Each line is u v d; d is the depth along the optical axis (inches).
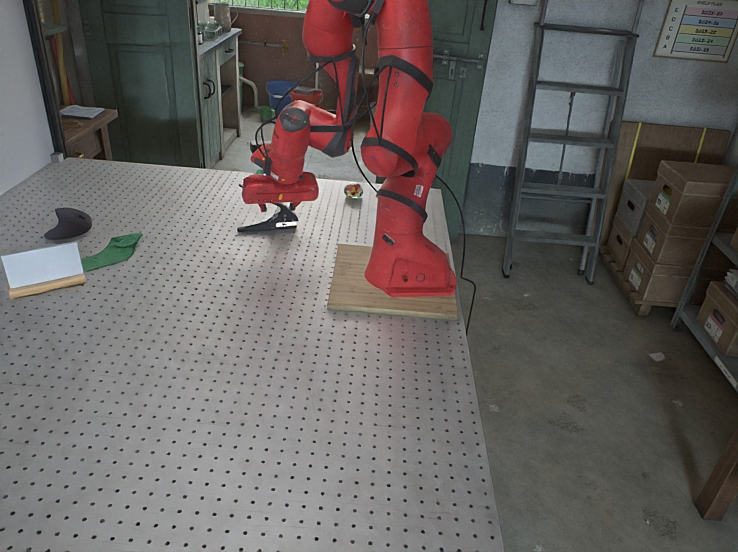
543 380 90.55
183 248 58.22
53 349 43.62
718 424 84.89
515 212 114.36
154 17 109.69
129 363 42.76
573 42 112.16
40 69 70.26
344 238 62.79
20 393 39.31
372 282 53.71
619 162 121.56
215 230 62.13
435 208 71.65
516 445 78.32
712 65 113.41
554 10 109.39
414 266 52.07
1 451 35.04
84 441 36.18
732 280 92.24
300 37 201.79
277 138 52.93
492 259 124.04
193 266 55.36
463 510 33.90
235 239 60.71
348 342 46.95
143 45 112.22
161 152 123.31
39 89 71.15
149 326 46.78
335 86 209.95
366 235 63.82
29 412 37.90
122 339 45.10
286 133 52.13
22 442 35.75
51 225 60.31
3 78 64.24
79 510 32.00
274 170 55.85
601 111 118.73
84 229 59.02
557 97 117.60
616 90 108.65
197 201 68.15
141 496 33.07
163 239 59.53
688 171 99.38
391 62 43.63
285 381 42.35
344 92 52.46
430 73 45.32
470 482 35.70
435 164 49.34
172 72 115.65
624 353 98.31
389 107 45.24
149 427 37.68
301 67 206.96
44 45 69.48
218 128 157.14
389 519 33.00
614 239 121.58
